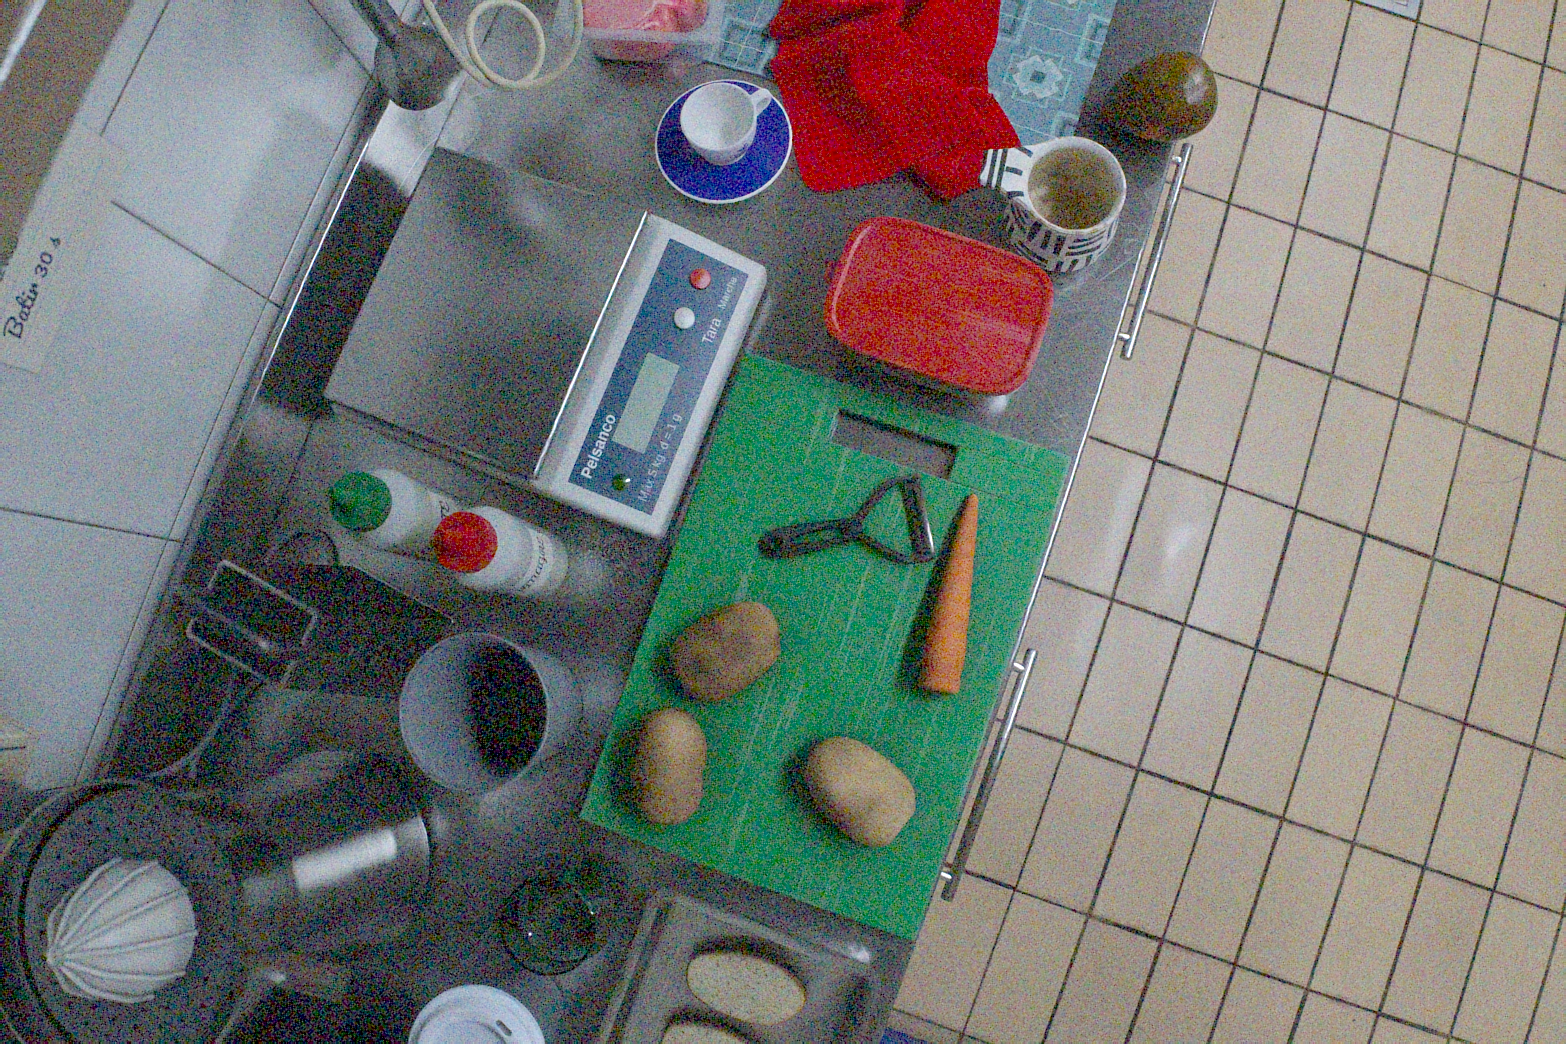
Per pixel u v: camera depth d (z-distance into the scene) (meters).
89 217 0.551
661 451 0.761
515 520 0.690
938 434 0.779
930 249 0.751
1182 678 1.575
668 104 0.852
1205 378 1.643
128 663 0.713
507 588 0.699
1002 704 1.588
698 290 0.770
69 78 0.248
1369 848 1.517
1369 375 1.626
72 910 0.494
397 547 0.694
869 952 0.740
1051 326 0.802
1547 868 1.490
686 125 0.793
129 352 0.619
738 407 0.793
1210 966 1.506
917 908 0.729
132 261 0.596
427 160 0.860
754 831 0.745
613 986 0.748
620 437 0.752
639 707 0.764
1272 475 1.612
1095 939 1.525
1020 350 0.736
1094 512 1.623
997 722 1.585
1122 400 1.647
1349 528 1.593
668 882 0.757
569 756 0.776
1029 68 0.832
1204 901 1.522
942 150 0.808
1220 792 1.545
